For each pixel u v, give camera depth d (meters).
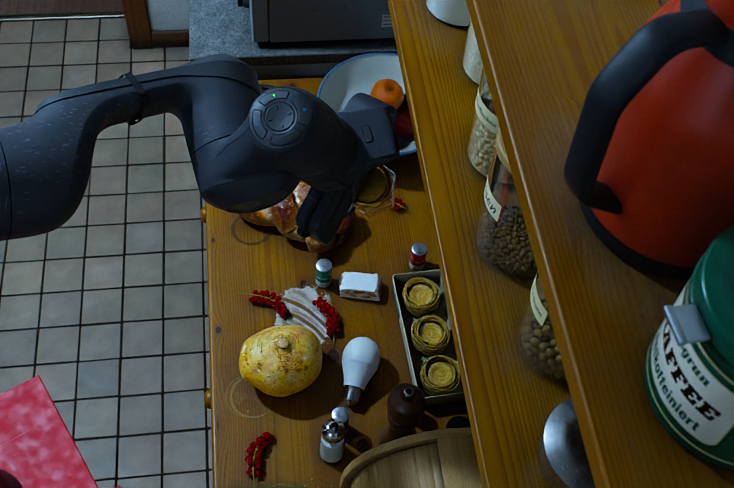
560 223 0.643
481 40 0.753
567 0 0.779
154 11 2.939
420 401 1.264
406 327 1.501
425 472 1.198
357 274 1.523
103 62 2.989
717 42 0.492
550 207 0.651
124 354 2.397
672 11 0.532
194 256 2.584
